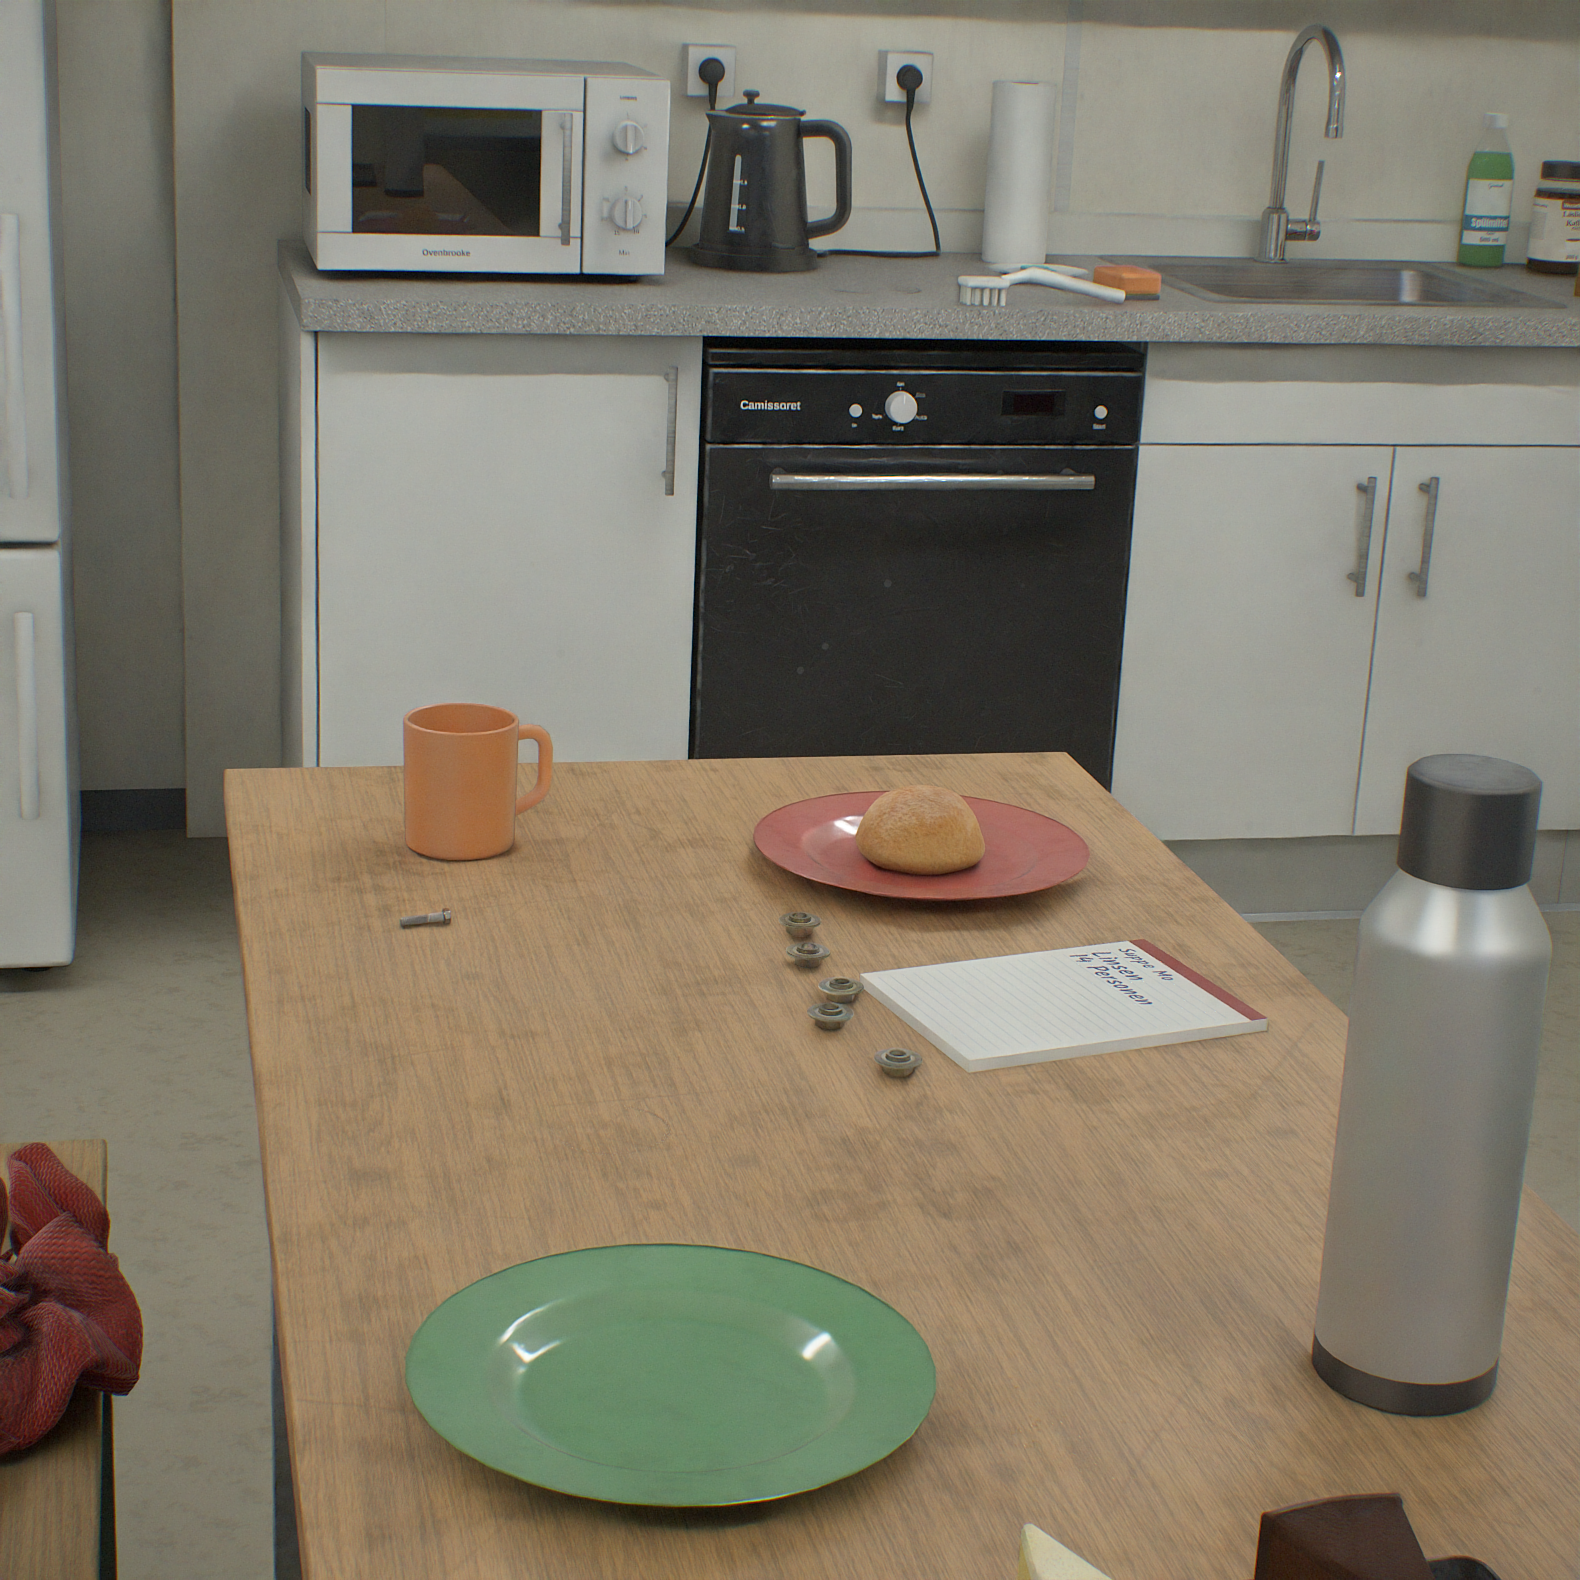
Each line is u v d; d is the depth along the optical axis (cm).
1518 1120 128.0
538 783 205.6
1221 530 392.8
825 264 410.8
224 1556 248.9
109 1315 185.6
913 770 226.2
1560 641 409.3
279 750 433.8
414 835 200.6
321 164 365.4
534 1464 120.4
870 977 179.8
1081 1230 148.2
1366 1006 127.9
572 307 360.3
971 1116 161.7
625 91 370.8
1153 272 417.1
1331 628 400.9
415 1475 122.5
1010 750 394.7
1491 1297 130.3
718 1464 123.5
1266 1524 108.9
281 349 406.3
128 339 415.1
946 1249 145.4
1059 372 379.5
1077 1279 142.9
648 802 215.2
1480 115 449.2
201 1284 296.9
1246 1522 121.8
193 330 412.3
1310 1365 135.4
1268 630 398.9
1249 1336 137.9
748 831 209.5
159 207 410.5
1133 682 396.9
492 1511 120.0
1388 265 439.5
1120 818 216.6
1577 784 417.0
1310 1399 132.3
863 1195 151.1
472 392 364.9
